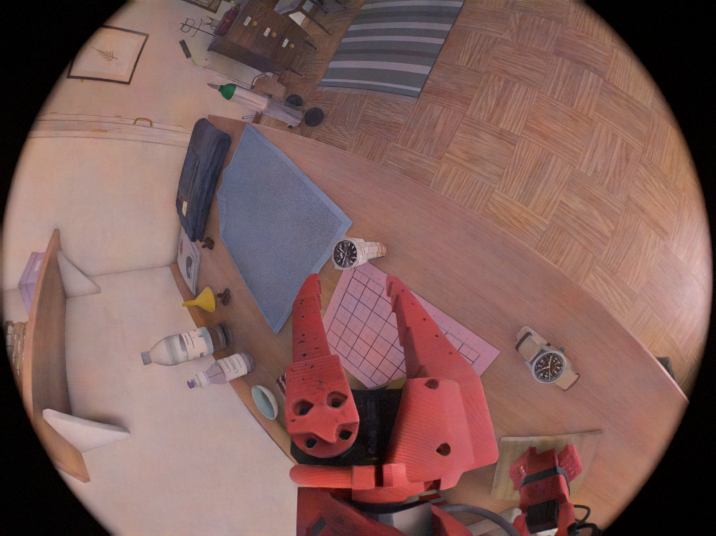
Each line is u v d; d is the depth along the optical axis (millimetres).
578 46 453
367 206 315
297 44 1173
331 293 369
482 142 906
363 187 314
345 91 1271
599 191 628
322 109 1393
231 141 512
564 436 180
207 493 304
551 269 197
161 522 188
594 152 602
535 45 597
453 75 897
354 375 361
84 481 132
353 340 353
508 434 230
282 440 493
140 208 608
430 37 891
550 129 705
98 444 219
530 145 780
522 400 221
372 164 302
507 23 627
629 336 141
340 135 1340
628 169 509
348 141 1314
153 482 252
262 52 1063
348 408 58
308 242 377
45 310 229
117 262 615
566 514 79
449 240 260
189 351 488
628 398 133
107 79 604
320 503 55
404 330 99
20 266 242
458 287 260
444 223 261
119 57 568
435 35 871
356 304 341
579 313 180
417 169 1111
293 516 344
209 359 623
